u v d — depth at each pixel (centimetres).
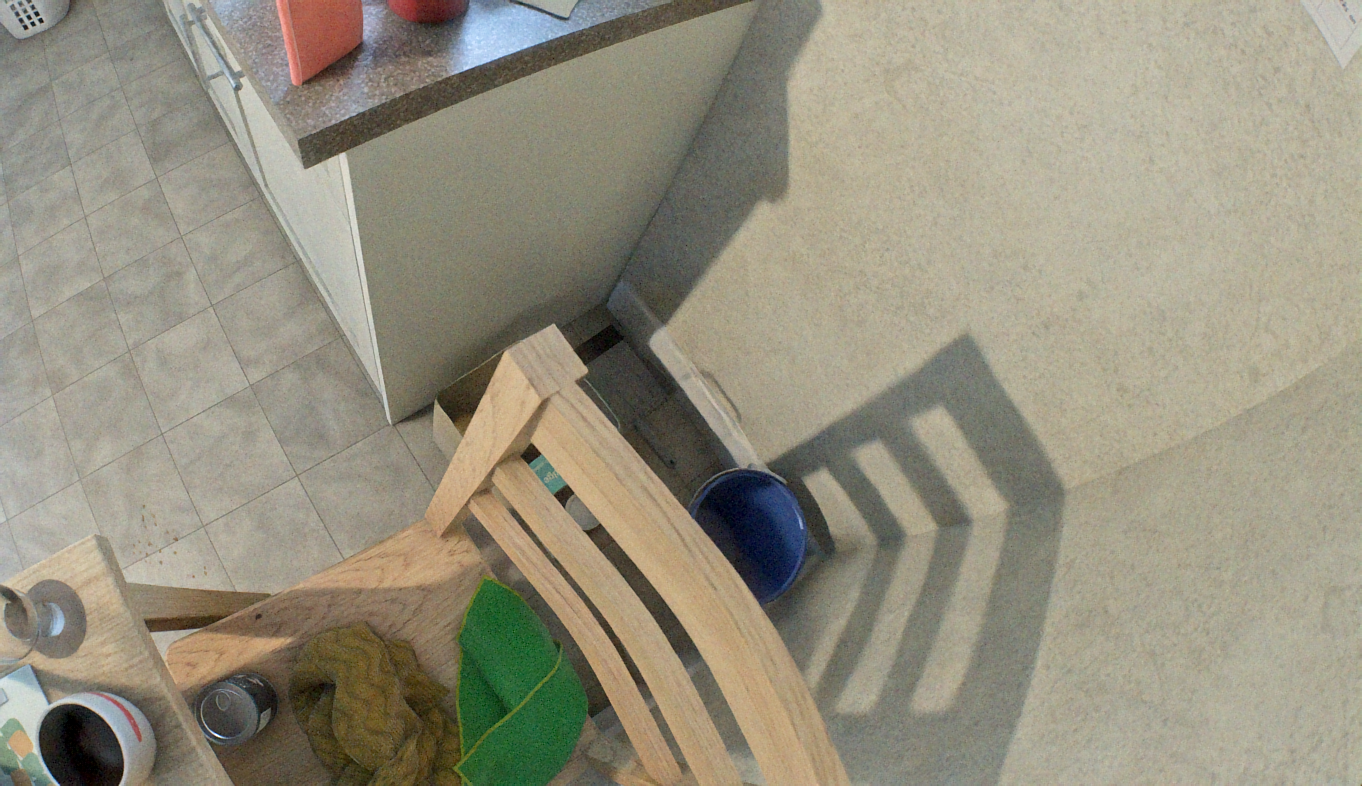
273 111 49.7
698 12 60.3
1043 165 41.6
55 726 36.0
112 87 171.7
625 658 106.2
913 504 78.3
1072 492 47.4
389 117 50.0
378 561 74.7
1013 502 58.6
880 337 74.2
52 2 178.9
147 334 136.2
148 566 113.9
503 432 39.5
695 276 109.1
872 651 59.5
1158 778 10.5
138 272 143.2
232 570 114.8
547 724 64.8
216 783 39.4
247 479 123.0
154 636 107.7
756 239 90.0
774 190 81.6
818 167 72.0
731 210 92.2
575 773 63.0
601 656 48.1
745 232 91.6
